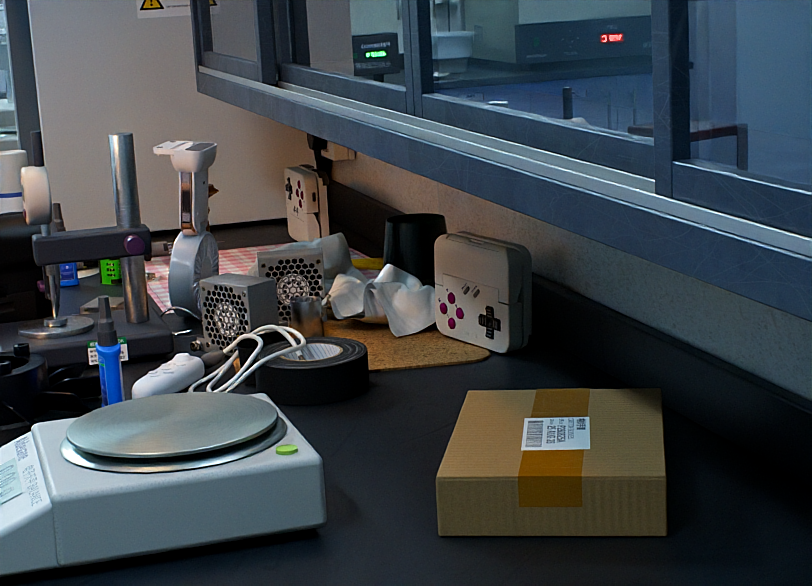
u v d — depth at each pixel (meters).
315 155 2.379
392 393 1.476
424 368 1.559
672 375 1.363
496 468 1.106
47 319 1.667
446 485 1.096
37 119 2.978
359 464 1.274
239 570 1.066
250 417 1.159
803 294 0.711
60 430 1.198
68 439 1.133
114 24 2.336
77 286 2.065
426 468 1.255
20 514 1.057
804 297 0.710
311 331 1.689
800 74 1.113
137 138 2.378
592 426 1.190
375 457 1.290
